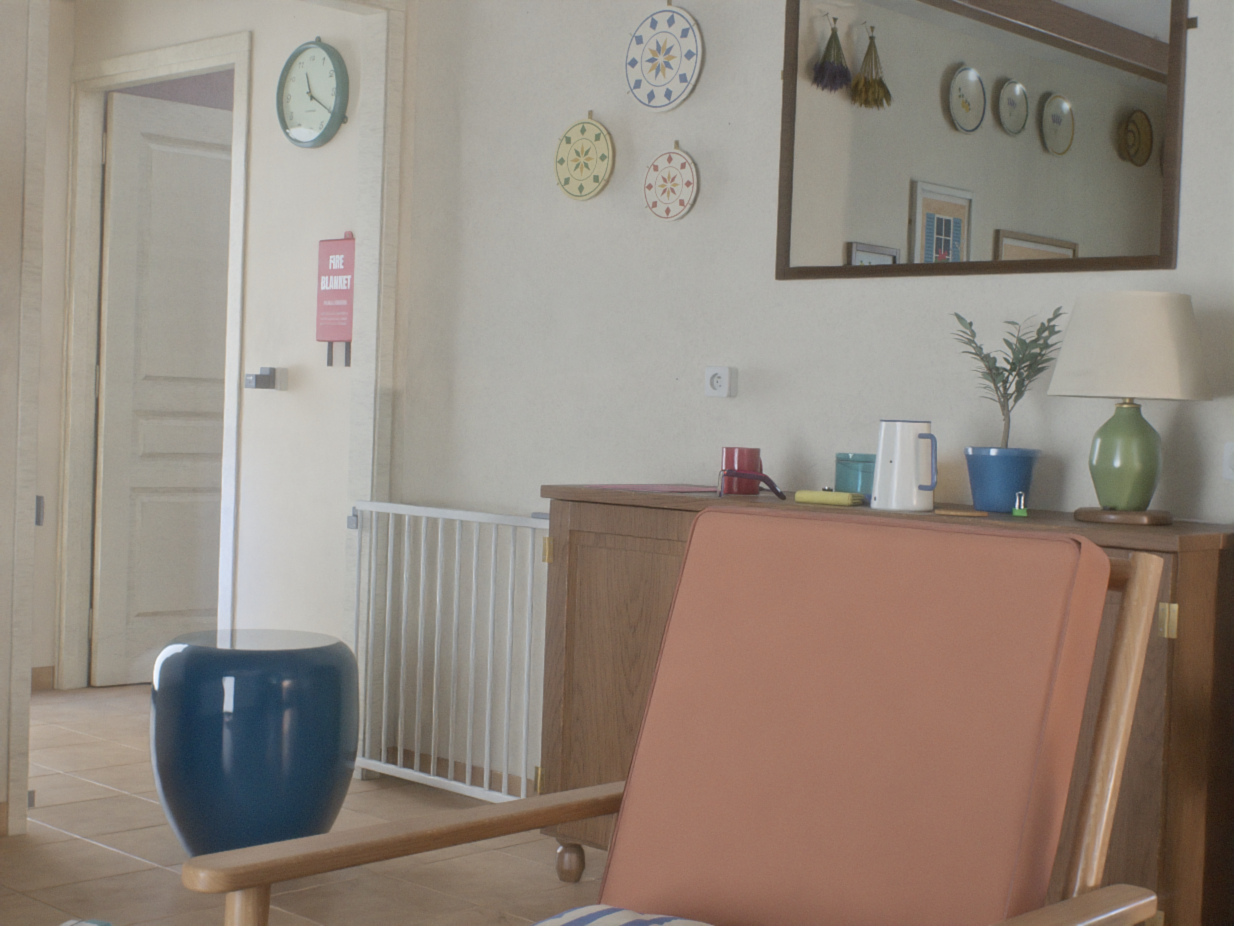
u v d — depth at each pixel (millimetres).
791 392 4039
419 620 4684
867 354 3898
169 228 6351
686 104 4255
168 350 6371
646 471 4337
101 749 5185
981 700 1768
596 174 4421
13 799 4141
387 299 4871
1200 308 3381
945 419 3762
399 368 4928
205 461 6503
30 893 3681
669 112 4291
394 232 4878
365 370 4893
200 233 6438
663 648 2064
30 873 3833
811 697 1899
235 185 5477
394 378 4917
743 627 1987
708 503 3578
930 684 1810
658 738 2017
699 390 4224
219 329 6510
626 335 4384
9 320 4092
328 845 1782
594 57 4461
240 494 5473
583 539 3843
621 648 3761
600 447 4442
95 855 4001
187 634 4074
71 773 4846
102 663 6247
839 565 1930
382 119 4848
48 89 6084
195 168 6412
